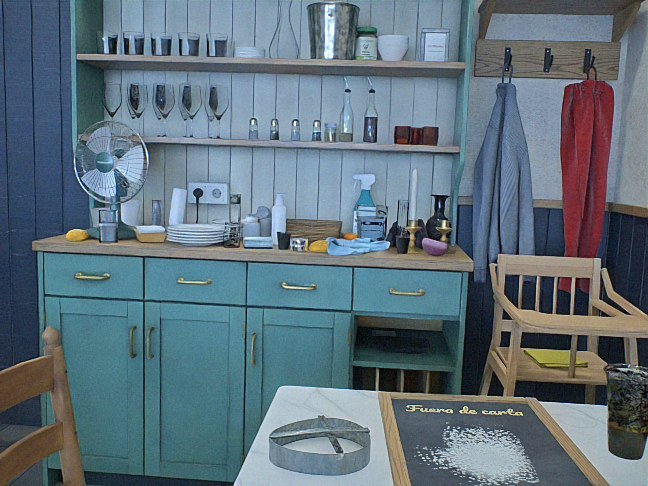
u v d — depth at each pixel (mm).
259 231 2197
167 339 2112
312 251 2078
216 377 2114
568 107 2308
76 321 2132
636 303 2154
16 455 961
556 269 2160
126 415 2158
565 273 2160
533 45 2378
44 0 2520
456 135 2330
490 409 1127
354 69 2270
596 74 2307
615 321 1776
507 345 2532
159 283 2084
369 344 2291
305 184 2490
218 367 2109
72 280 2108
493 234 2289
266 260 2035
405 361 2105
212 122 2491
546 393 2543
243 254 2038
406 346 2226
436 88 2404
